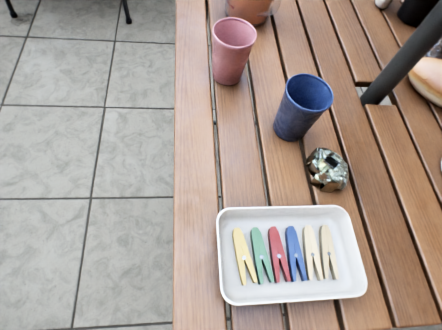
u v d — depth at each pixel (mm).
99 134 1287
